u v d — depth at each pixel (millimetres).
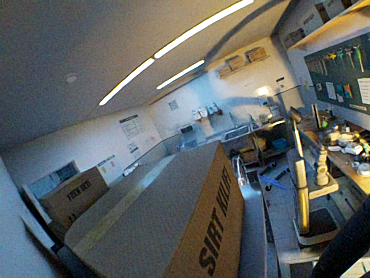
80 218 241
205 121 3684
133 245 121
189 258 108
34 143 1560
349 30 695
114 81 1587
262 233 237
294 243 1139
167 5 754
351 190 1015
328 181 858
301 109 2673
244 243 237
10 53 396
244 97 3114
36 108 996
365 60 662
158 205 181
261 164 3006
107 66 1170
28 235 223
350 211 872
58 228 312
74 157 2067
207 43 1769
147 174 330
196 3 836
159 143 4250
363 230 57
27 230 254
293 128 1017
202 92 3460
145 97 3480
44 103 1027
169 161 350
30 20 345
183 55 1870
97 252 124
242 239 249
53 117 1423
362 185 583
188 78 3464
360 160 713
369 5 404
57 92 1028
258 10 1204
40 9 336
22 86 645
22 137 1254
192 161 281
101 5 520
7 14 251
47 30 453
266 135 3202
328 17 757
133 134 3473
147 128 4015
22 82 617
